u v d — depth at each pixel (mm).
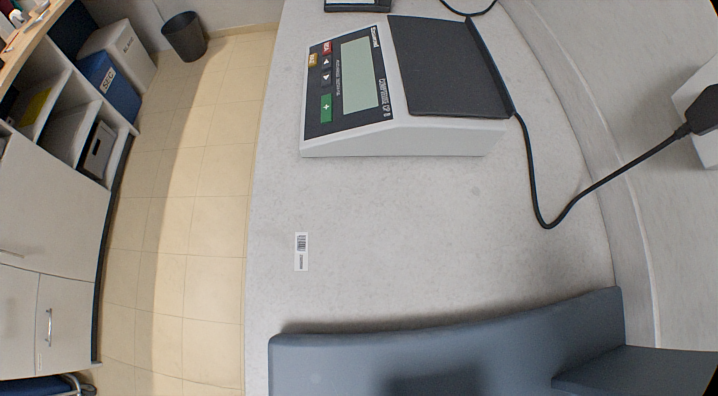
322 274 257
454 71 253
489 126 243
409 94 239
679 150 149
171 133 1411
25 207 614
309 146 276
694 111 100
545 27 340
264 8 1566
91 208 1004
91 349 893
